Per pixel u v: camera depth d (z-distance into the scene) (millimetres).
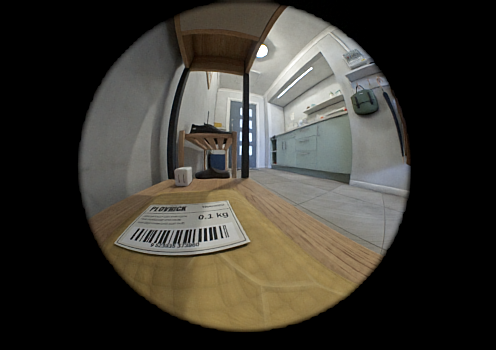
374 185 329
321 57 547
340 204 336
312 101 1434
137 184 129
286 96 1887
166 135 258
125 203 64
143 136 146
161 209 63
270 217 91
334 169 821
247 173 319
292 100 2009
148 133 163
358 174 512
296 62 958
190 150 553
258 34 102
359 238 102
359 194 370
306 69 921
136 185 126
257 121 2417
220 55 233
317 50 474
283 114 2455
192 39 116
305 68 907
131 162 113
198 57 213
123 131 82
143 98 111
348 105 505
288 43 621
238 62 267
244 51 219
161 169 238
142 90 96
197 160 749
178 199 93
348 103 496
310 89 1382
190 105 450
